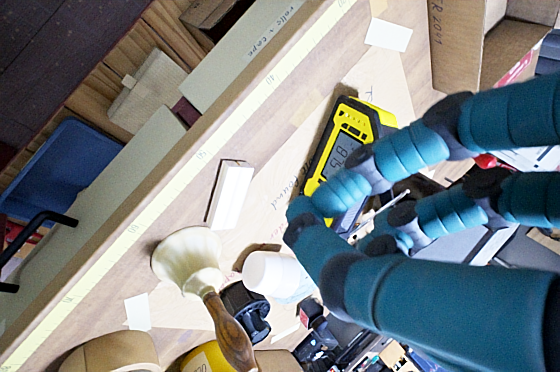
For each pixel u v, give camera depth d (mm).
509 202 104
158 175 280
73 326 313
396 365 2189
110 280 306
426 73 407
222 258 386
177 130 322
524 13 406
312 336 2233
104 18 844
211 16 589
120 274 309
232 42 345
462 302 51
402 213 133
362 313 69
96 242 285
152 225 297
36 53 807
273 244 433
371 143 120
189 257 308
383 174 113
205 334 470
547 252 2222
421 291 58
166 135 330
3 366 292
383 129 299
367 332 2061
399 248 123
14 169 684
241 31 346
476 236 1411
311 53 287
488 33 431
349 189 117
